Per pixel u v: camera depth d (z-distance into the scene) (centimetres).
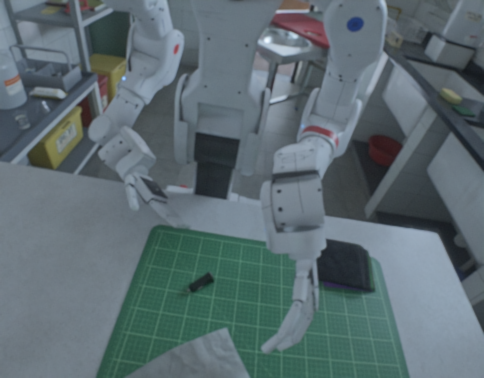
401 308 66.2
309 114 69.6
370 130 246.2
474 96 178.2
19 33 157.2
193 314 58.1
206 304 60.1
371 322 62.4
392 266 74.9
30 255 61.2
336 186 219.0
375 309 64.8
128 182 61.2
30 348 48.6
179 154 76.0
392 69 208.8
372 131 246.7
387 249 78.9
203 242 71.2
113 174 191.7
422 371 56.1
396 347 58.9
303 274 42.4
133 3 55.1
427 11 259.3
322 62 321.4
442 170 138.1
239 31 52.9
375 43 51.7
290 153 51.9
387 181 179.7
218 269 66.5
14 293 54.8
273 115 281.7
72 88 158.3
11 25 154.6
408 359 57.6
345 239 79.3
